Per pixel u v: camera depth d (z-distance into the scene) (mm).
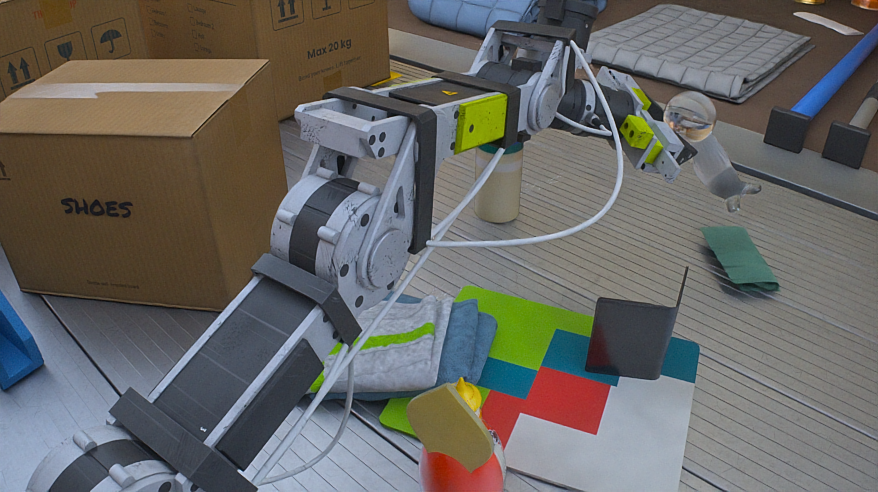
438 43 1610
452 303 735
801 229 901
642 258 843
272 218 861
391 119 413
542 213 934
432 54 1536
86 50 1004
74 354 689
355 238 417
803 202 963
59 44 961
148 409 373
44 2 917
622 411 621
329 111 428
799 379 655
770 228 904
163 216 684
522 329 722
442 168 1052
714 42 1595
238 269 759
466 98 499
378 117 491
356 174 1036
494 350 694
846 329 721
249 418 374
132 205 678
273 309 420
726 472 563
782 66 1491
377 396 629
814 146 1133
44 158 660
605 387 648
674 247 864
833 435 592
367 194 430
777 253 850
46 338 710
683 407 623
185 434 357
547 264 833
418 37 1654
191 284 733
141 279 739
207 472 349
